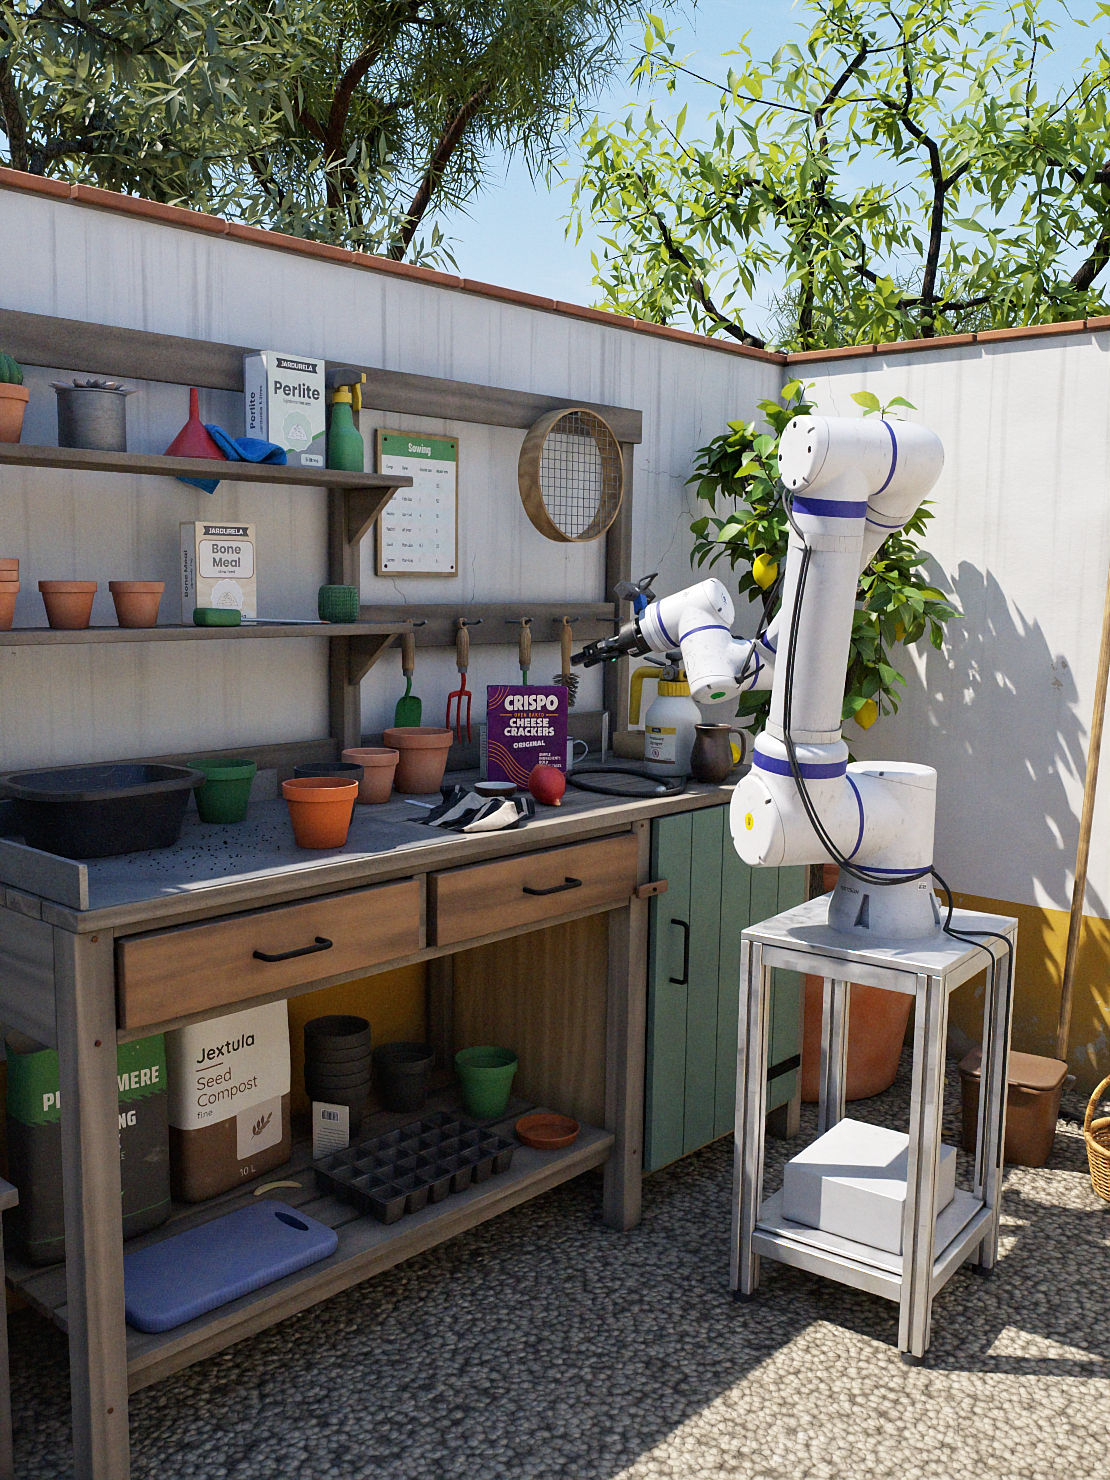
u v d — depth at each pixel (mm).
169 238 2337
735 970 2797
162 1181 2202
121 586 2162
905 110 6601
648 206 6298
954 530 3489
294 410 2368
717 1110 2798
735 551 3286
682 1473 1917
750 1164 2334
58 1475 1893
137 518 2344
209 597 2297
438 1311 2334
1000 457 3388
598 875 2431
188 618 2305
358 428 2623
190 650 2449
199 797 2278
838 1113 2625
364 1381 2127
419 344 2787
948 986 2124
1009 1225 2671
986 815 3495
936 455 2105
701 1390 2115
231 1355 2193
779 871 2890
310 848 2081
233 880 1864
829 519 2076
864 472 2068
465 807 2346
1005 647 3422
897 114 6544
